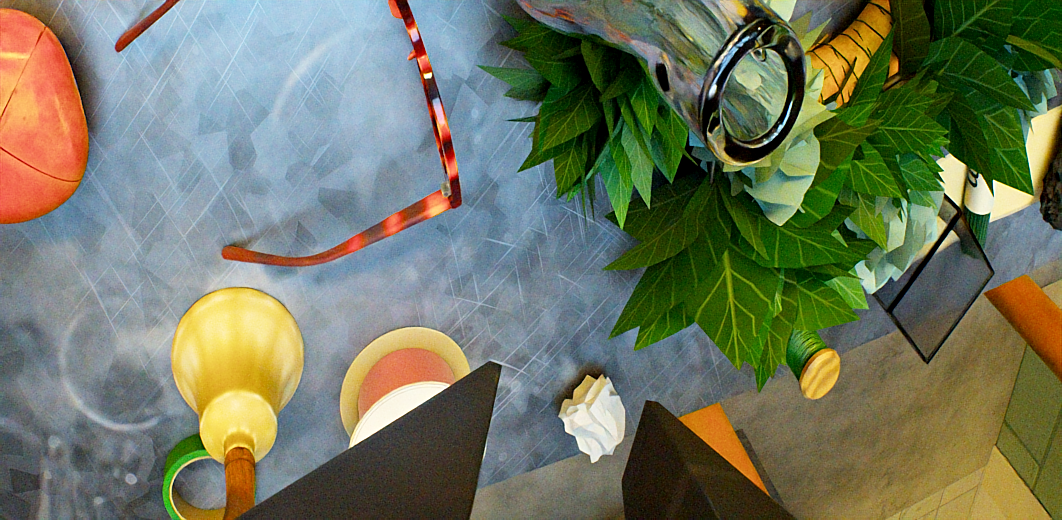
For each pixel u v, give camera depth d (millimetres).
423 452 64
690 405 615
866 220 447
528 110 466
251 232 445
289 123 426
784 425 2148
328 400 510
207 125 412
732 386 621
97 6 369
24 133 335
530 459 586
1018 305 1373
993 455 2620
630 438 1972
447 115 452
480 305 514
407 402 472
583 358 560
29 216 360
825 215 418
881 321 649
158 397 471
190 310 450
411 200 468
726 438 1224
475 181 476
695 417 1267
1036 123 611
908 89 425
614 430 547
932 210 460
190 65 396
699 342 589
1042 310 1333
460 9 429
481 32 438
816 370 510
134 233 423
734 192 435
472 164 470
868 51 475
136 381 462
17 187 344
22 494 469
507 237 499
